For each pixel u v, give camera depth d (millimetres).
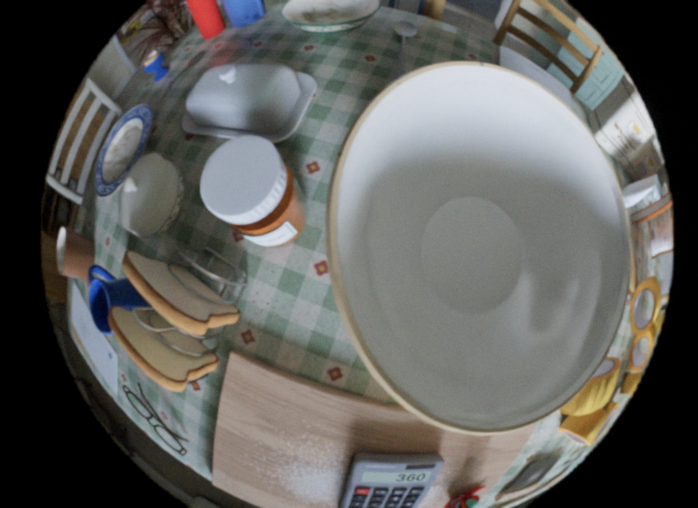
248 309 274
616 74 578
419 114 206
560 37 465
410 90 182
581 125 172
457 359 216
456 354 220
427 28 364
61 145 271
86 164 483
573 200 225
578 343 169
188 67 349
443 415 135
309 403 238
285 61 340
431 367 193
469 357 219
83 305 258
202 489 741
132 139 314
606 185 175
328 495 208
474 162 267
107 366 240
